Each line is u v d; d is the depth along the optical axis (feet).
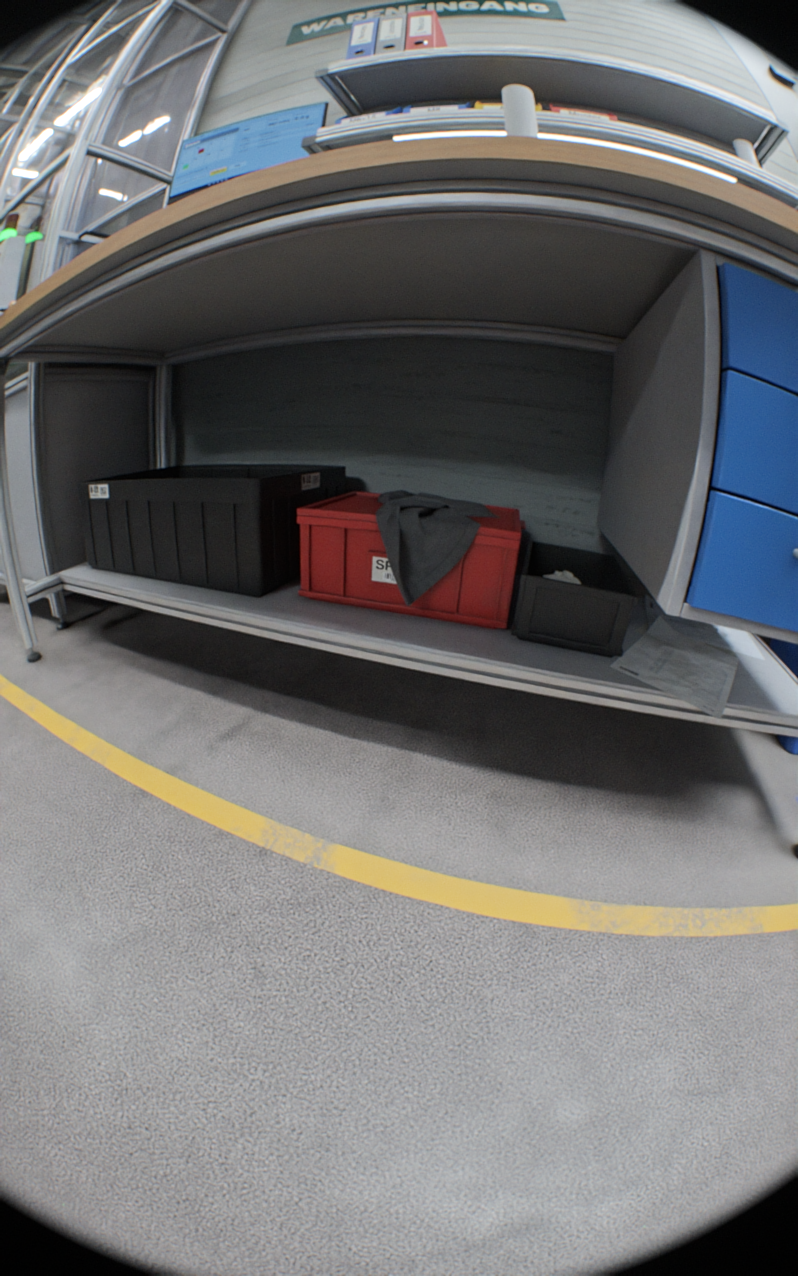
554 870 1.693
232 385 3.877
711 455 1.096
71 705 2.570
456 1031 1.024
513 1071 0.847
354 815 2.018
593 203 0.818
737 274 0.736
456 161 0.809
